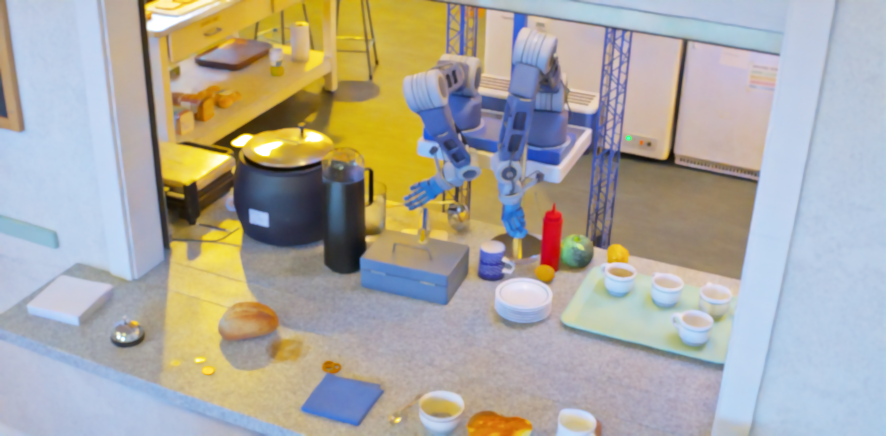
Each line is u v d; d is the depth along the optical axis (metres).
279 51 6.043
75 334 2.553
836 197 1.906
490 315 2.691
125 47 2.547
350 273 2.859
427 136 3.101
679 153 5.643
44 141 2.724
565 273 2.889
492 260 2.812
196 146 3.366
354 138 5.932
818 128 1.866
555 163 2.969
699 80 5.424
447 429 2.233
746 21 1.960
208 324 2.615
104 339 2.539
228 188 3.252
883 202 1.872
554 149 2.973
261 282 2.804
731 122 5.447
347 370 2.461
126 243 2.730
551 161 2.972
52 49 2.570
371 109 6.331
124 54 2.549
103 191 2.681
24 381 3.238
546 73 2.677
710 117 5.484
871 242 1.913
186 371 2.435
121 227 2.709
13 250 2.976
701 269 4.713
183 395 2.358
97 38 2.467
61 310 2.596
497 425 2.219
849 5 1.752
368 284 2.783
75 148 2.684
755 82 5.302
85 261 2.857
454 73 2.900
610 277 2.758
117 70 2.538
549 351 2.553
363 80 6.778
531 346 2.570
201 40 5.125
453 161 2.890
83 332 2.562
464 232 3.086
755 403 2.145
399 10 8.215
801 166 1.891
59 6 2.500
